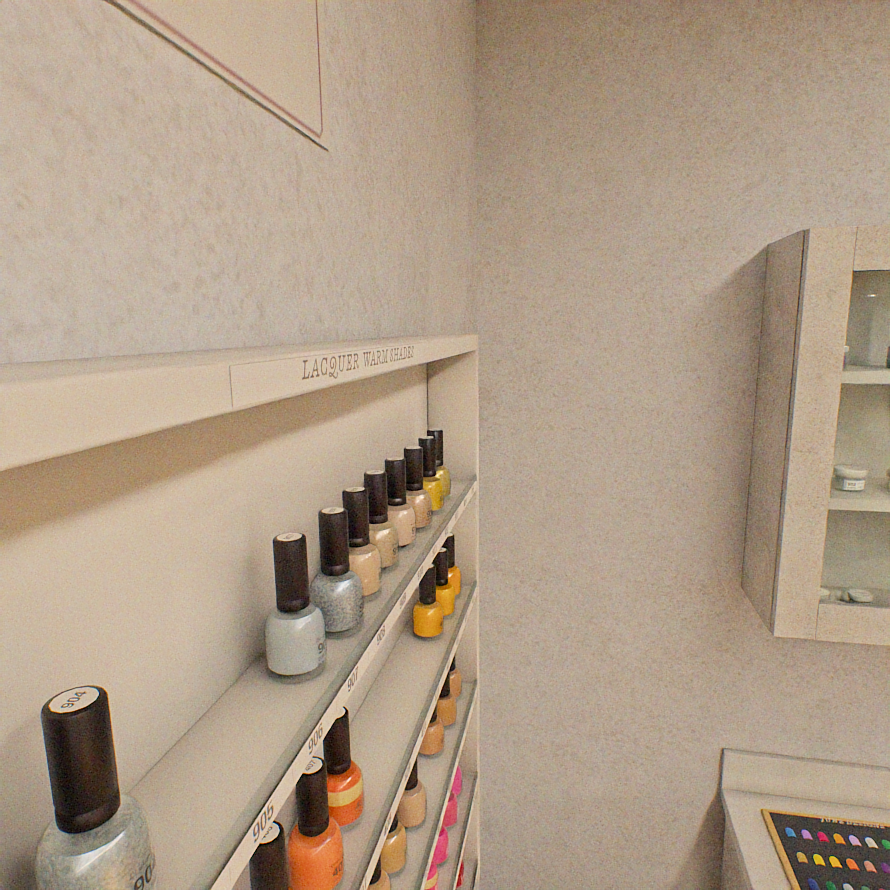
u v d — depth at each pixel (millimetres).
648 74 1060
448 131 894
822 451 926
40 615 210
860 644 1158
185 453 287
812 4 995
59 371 162
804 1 997
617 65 1067
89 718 183
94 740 184
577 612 1258
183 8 293
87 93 241
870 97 1002
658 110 1067
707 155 1064
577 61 1078
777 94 1027
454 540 739
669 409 1151
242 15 344
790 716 1209
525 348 1184
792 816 1159
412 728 505
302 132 424
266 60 371
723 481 1155
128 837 191
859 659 1163
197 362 197
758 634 1193
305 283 438
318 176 456
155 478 266
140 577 259
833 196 1037
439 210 850
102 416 154
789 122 1031
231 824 237
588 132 1095
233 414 326
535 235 1144
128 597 252
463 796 794
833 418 914
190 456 290
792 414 927
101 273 251
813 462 931
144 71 272
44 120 222
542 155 1117
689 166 1072
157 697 271
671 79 1054
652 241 1106
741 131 1047
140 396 168
